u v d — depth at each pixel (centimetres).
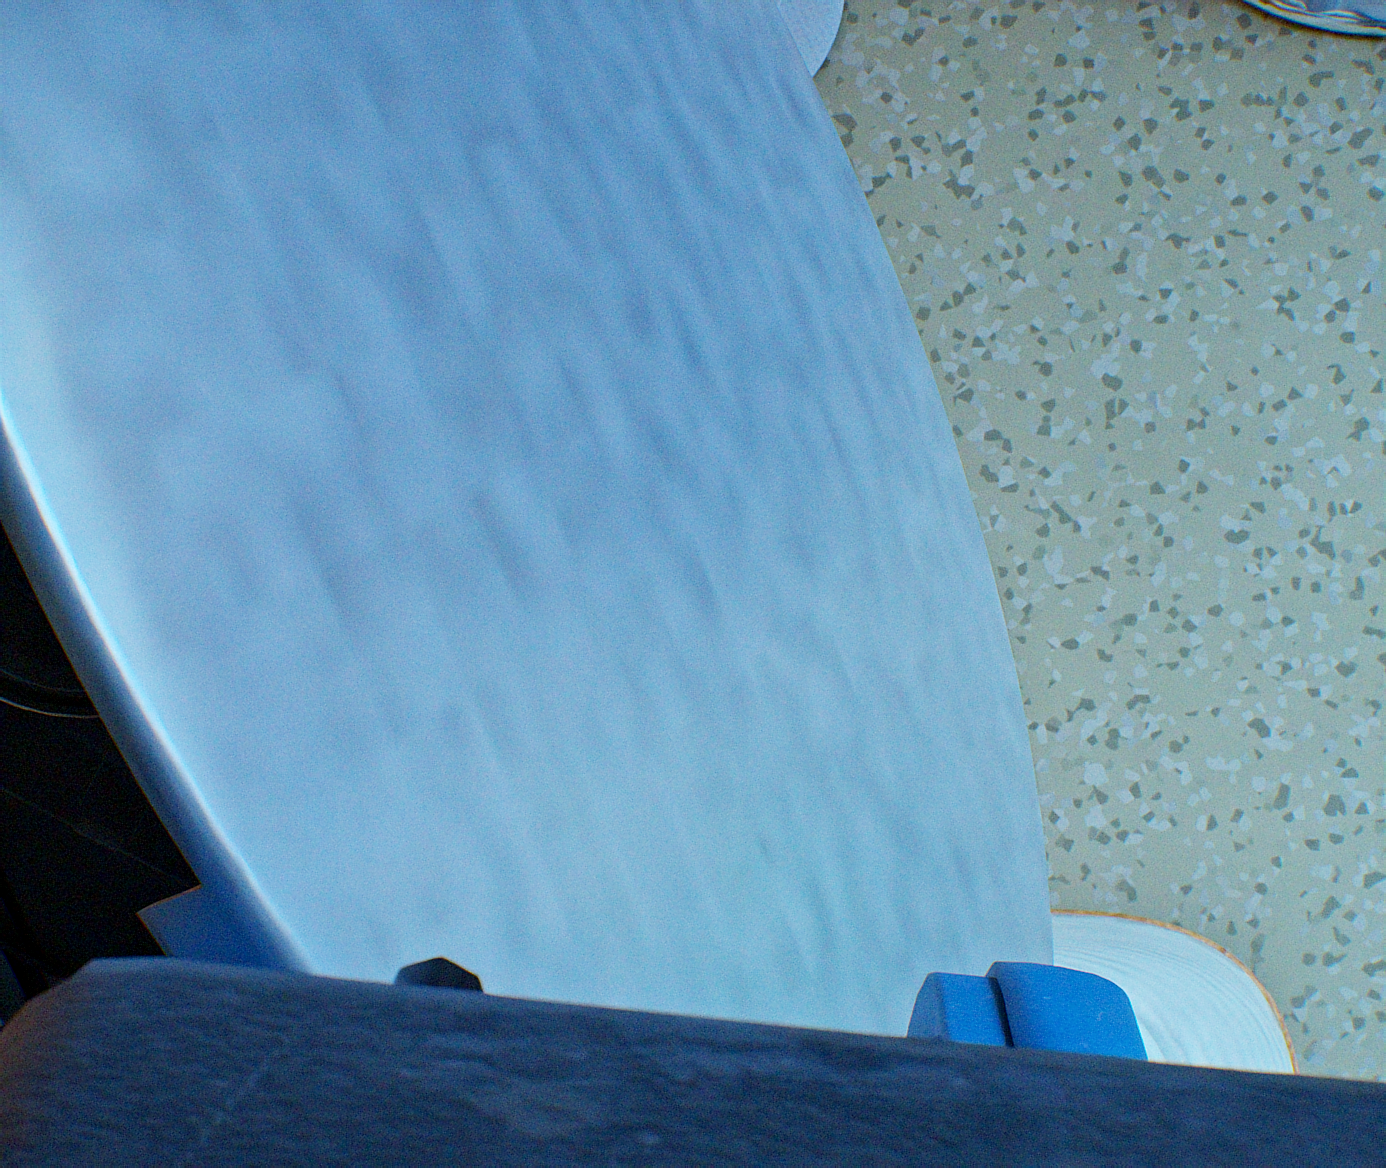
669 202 18.3
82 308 12.0
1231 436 54.4
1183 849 54.3
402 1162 5.1
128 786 22.0
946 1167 5.3
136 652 11.5
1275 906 54.1
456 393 14.6
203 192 13.1
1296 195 54.3
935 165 55.2
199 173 13.1
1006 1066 5.8
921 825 18.7
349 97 14.7
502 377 15.1
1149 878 54.4
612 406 16.3
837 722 17.9
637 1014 5.9
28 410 11.4
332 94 14.5
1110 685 54.6
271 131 13.8
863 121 55.4
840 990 16.5
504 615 14.3
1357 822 53.9
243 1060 5.4
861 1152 5.4
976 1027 14.0
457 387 14.6
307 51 14.4
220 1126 5.2
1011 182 55.0
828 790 17.3
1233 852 54.2
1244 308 54.4
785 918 16.1
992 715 21.2
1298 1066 53.9
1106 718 54.6
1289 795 54.1
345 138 14.5
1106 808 54.5
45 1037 5.5
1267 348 54.3
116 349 12.1
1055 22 55.0
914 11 55.3
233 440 12.6
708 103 19.9
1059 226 54.9
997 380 55.0
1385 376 54.0
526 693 14.2
